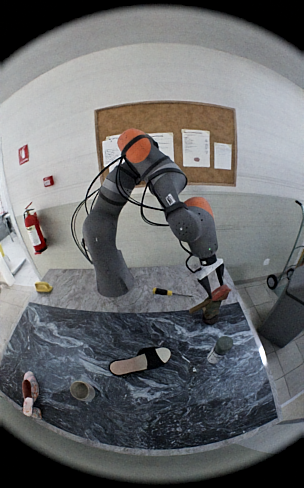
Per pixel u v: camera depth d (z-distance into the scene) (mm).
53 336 541
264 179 1094
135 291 830
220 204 1229
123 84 679
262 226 1343
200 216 449
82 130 862
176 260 1515
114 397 339
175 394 356
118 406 307
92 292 823
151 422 254
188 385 384
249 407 240
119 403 319
